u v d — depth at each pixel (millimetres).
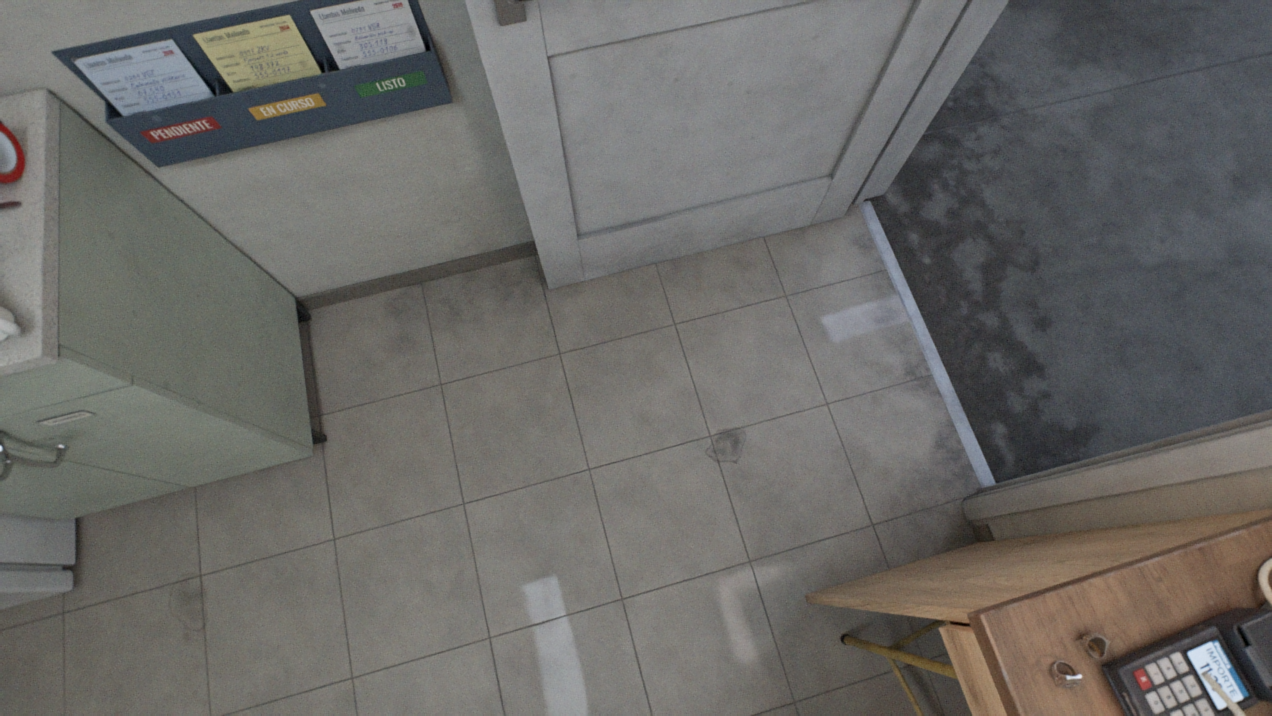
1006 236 1930
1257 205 1972
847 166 1662
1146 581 746
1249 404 1773
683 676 1548
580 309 1844
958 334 1830
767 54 1220
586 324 1829
